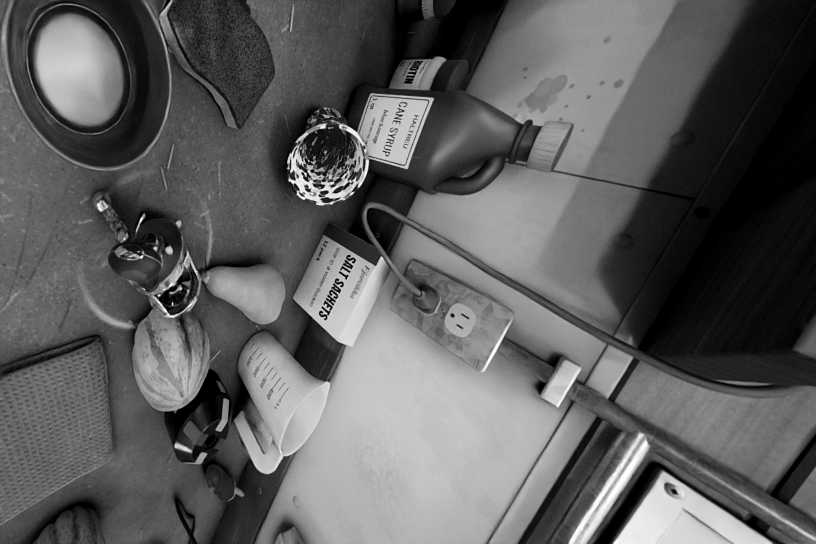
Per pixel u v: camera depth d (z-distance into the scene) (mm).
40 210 221
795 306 133
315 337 521
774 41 254
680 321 235
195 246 321
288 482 516
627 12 324
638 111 303
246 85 261
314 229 448
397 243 460
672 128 285
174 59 242
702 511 229
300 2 297
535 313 329
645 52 308
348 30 350
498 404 336
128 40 195
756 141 249
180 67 248
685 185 273
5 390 238
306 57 325
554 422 302
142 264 158
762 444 224
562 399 286
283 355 408
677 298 266
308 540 468
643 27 313
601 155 316
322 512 461
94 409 298
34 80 192
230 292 328
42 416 267
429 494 366
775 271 159
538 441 308
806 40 242
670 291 265
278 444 355
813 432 213
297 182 339
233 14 233
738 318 168
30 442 269
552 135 245
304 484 493
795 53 244
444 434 367
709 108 272
